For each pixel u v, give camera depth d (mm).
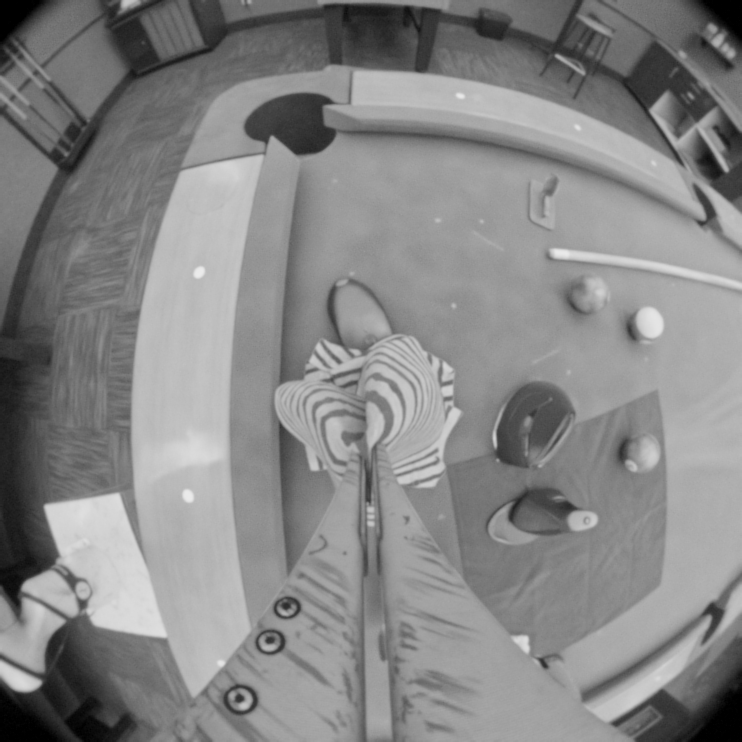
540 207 357
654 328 285
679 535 290
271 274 288
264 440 263
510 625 271
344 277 334
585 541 291
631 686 196
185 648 215
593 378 326
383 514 59
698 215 356
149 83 1426
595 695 209
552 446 249
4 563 605
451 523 296
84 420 1007
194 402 265
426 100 341
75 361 1047
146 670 780
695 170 1363
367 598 279
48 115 773
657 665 201
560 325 335
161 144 1264
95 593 325
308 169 359
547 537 292
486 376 322
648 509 297
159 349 272
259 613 234
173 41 1199
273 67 1399
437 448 300
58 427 990
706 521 292
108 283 1113
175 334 275
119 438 1007
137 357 270
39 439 969
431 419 199
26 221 973
